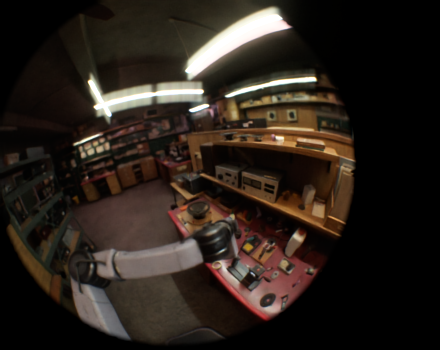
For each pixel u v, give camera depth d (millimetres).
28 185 489
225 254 171
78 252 156
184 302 633
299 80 694
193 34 874
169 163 3376
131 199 3434
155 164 4569
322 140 241
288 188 561
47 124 1631
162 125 4832
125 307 507
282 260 307
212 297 628
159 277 1043
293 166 506
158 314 466
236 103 2732
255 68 1747
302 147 324
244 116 2925
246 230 692
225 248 180
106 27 399
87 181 3532
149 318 391
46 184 2368
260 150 763
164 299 697
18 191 296
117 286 834
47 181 2412
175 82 2760
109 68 1296
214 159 1059
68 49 314
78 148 3654
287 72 1066
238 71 2105
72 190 3748
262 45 631
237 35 323
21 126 605
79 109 2284
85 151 3806
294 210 376
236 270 416
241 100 2799
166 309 545
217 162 1079
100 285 123
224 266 487
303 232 272
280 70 1210
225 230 238
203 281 889
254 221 748
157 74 2092
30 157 611
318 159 296
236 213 922
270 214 730
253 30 206
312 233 279
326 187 232
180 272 1093
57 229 844
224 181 943
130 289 822
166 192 3468
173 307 572
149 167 4481
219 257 167
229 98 2828
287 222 500
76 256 143
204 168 1218
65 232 1050
